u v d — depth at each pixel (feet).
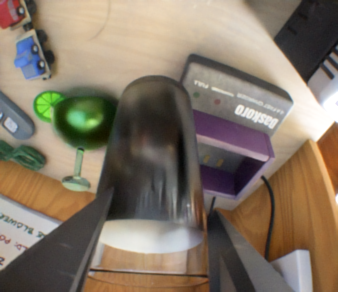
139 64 0.840
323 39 0.420
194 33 0.726
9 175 1.399
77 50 0.812
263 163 0.790
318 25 0.446
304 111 0.877
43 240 0.182
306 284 0.611
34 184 1.446
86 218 0.234
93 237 0.223
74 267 0.170
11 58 0.843
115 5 0.673
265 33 0.678
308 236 0.766
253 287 0.201
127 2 0.663
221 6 0.639
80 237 0.206
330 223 0.676
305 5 0.519
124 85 0.916
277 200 1.074
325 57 0.402
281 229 0.956
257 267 0.230
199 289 1.242
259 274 0.219
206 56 0.784
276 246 0.939
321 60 0.419
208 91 0.763
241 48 0.738
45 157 1.357
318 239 0.704
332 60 0.377
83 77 0.904
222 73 0.715
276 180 1.142
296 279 0.638
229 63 0.789
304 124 0.925
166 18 0.697
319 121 0.897
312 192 0.842
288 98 0.750
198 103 0.803
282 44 0.608
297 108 0.874
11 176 1.401
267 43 0.703
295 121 0.923
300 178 0.954
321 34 0.430
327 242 0.651
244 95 0.752
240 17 0.655
